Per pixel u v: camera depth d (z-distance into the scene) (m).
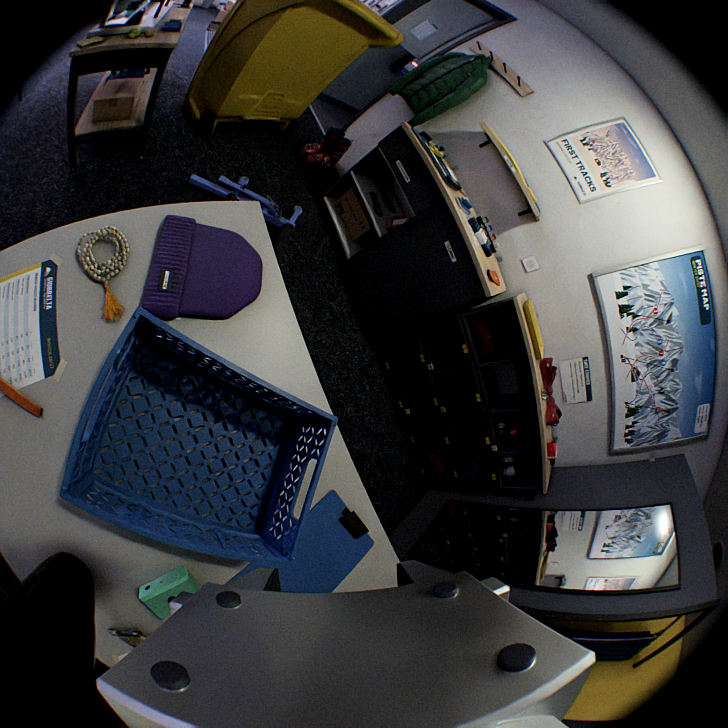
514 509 1.215
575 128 0.611
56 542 0.107
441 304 1.223
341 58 0.776
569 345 1.167
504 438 1.435
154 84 0.329
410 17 0.709
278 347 0.475
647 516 0.543
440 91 0.910
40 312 0.160
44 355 0.167
